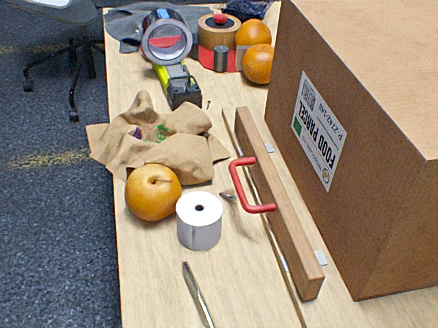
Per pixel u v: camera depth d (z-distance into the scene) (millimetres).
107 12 1186
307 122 626
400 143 415
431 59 523
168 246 620
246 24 992
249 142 695
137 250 611
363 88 469
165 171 621
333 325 527
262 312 553
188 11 1171
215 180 725
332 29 569
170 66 918
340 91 520
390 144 432
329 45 535
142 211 611
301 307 542
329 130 559
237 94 922
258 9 1153
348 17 601
